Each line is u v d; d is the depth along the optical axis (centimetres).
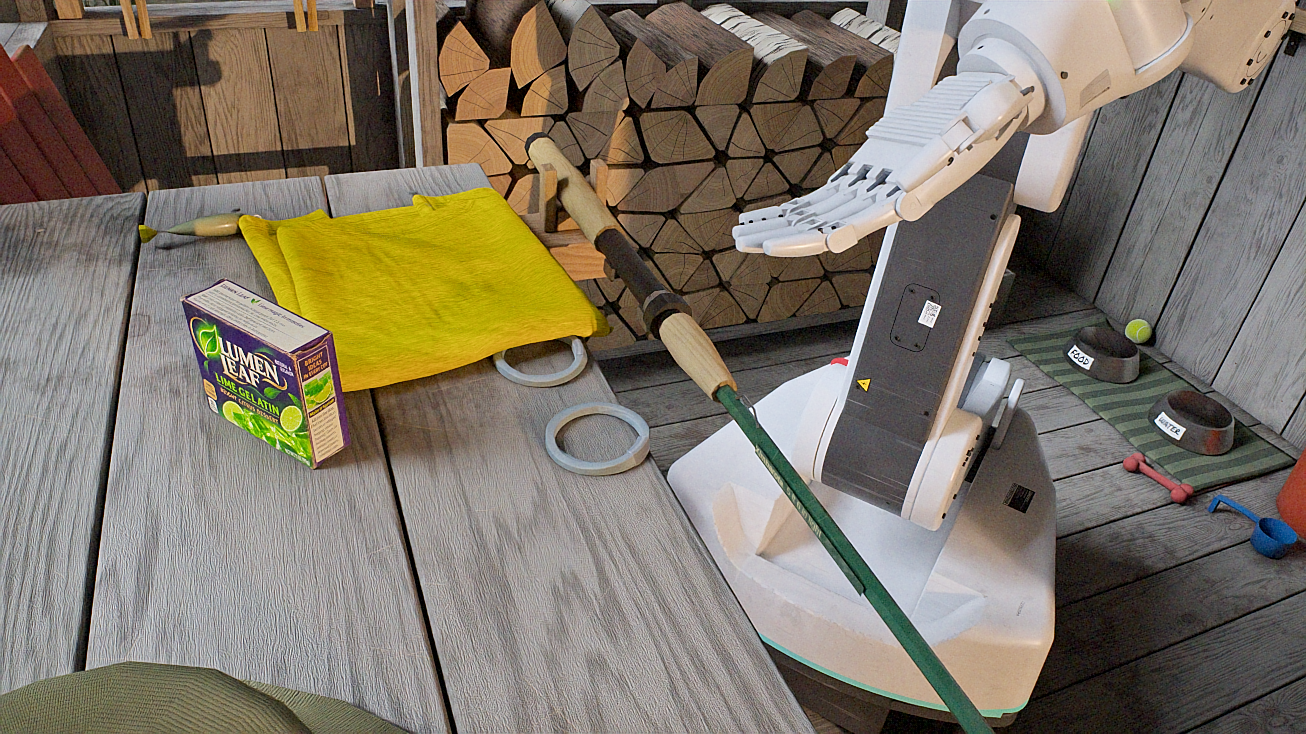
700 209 190.6
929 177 42.1
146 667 24.4
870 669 113.9
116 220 66.2
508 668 36.7
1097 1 46.8
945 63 92.4
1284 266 202.6
